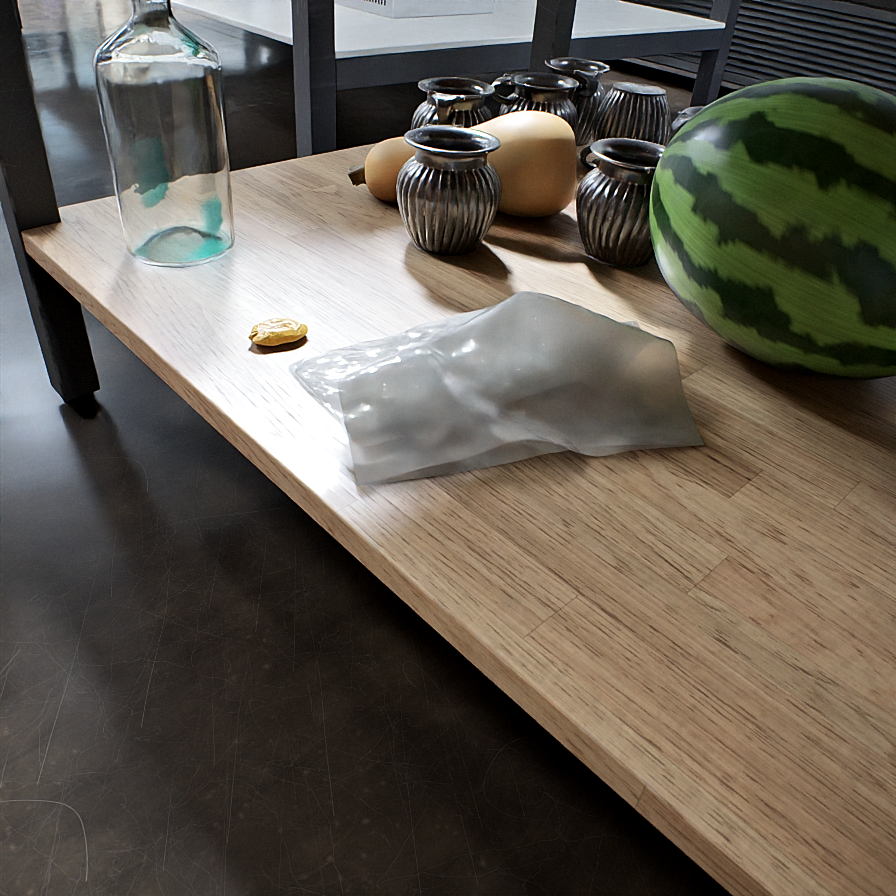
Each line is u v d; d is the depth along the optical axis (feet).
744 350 1.767
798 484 1.504
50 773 1.588
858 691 1.116
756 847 0.920
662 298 2.129
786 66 6.746
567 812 1.610
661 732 1.042
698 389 1.760
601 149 2.191
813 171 1.465
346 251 2.228
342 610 2.005
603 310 2.043
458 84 2.751
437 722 1.762
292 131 5.391
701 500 1.444
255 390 1.629
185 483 2.354
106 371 2.813
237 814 1.555
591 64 3.222
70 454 2.423
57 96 5.814
